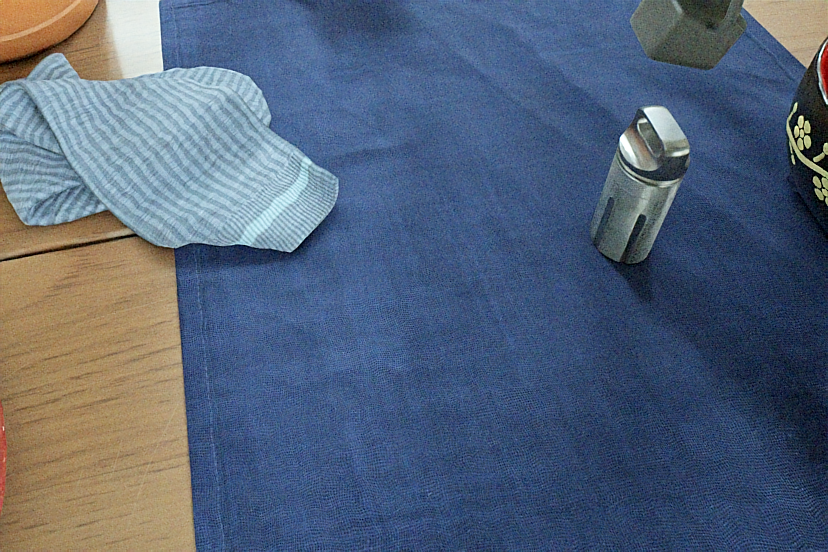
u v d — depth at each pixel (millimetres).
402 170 406
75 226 398
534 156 406
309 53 476
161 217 386
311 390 328
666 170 314
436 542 288
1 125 432
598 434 310
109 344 351
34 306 368
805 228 368
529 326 341
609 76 444
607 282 354
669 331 337
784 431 309
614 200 340
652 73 443
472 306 349
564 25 477
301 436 316
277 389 329
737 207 378
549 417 315
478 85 446
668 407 316
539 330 340
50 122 407
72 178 408
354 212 389
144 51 491
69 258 385
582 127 418
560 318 343
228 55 481
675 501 294
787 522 289
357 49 475
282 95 452
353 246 375
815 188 328
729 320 339
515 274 359
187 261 377
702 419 313
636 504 294
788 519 290
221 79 459
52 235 395
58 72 454
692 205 380
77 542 298
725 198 382
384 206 391
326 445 313
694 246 364
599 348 333
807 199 339
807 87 333
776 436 308
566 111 427
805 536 286
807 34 459
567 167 400
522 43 468
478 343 337
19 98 428
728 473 300
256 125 419
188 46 490
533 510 294
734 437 308
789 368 325
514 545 287
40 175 406
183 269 374
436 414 318
